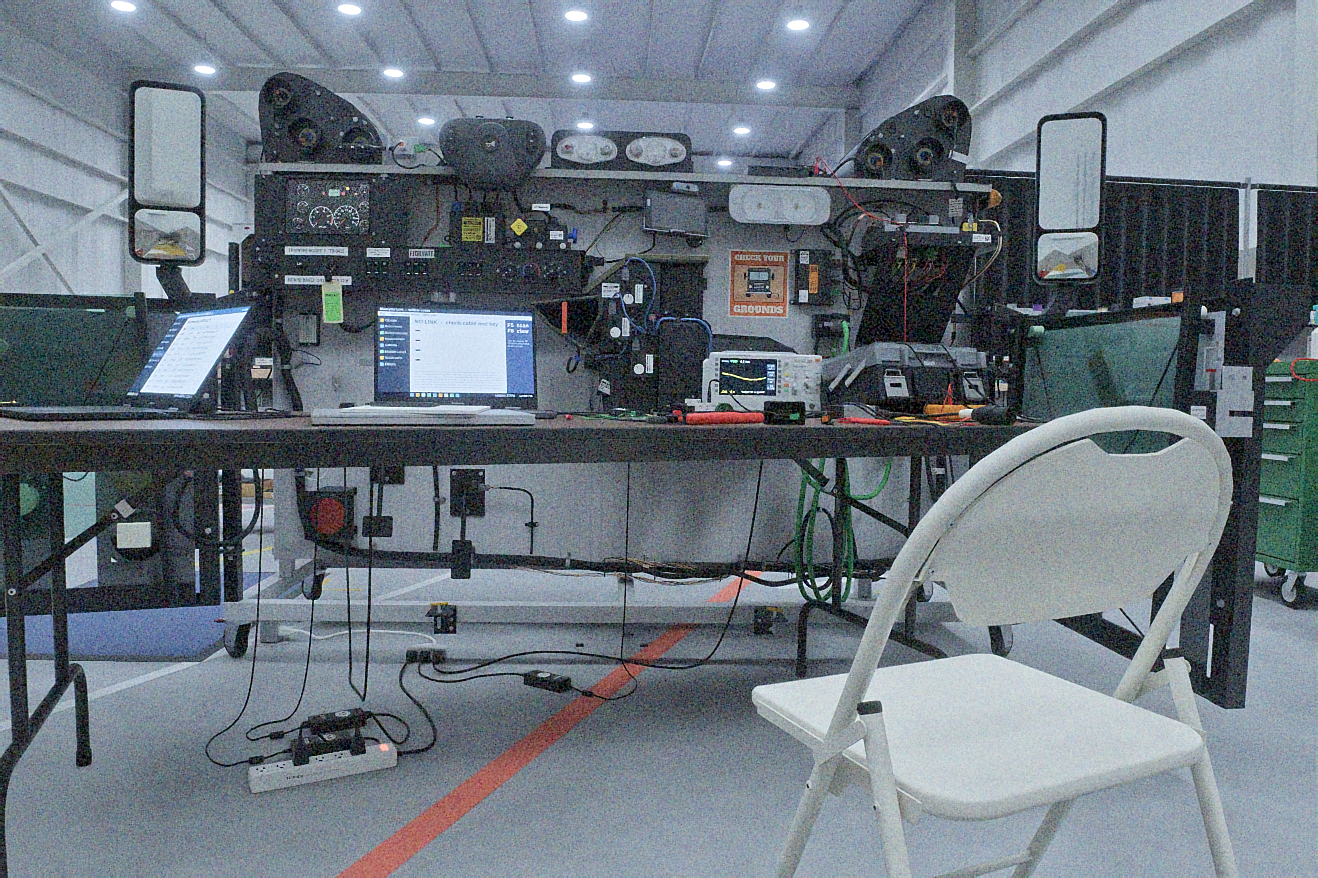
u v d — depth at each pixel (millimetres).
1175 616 1001
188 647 2619
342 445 1359
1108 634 2136
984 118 17470
